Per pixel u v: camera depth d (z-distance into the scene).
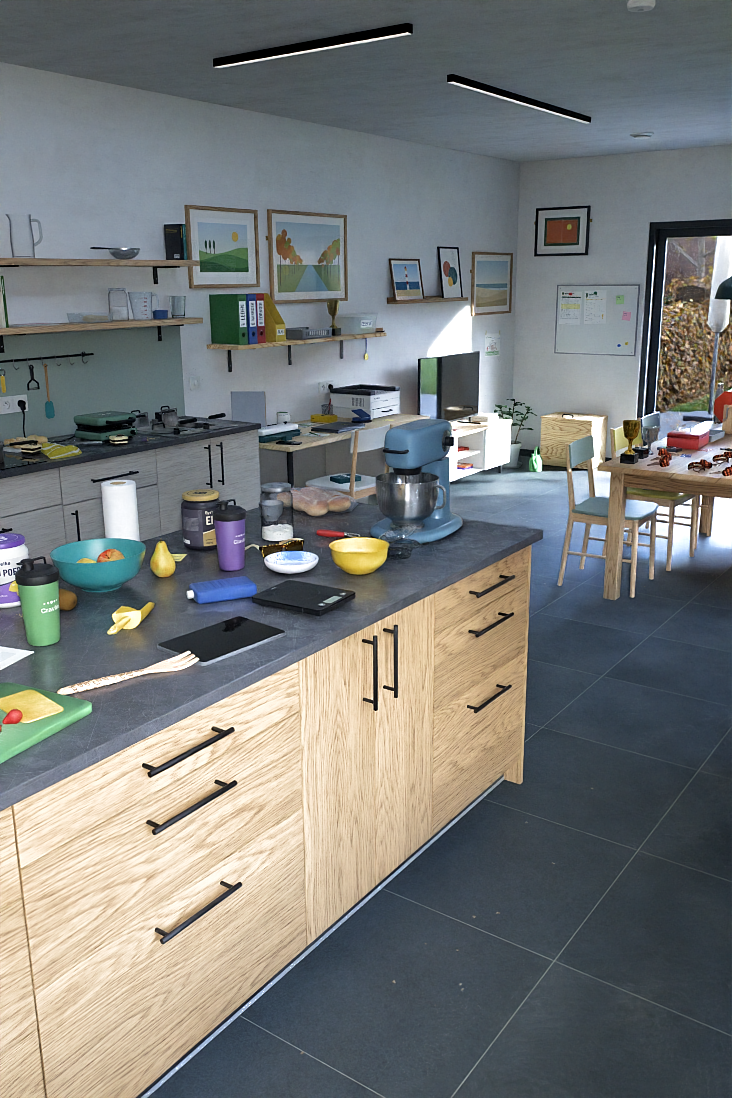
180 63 4.686
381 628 2.492
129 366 5.522
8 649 2.167
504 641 3.109
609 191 8.509
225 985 2.176
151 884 1.930
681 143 7.750
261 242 6.271
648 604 5.221
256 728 2.131
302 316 6.714
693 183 8.094
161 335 5.674
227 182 5.947
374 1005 2.368
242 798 2.127
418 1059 2.205
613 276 8.655
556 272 8.953
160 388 5.737
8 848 1.632
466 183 8.214
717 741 3.686
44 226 4.949
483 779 3.132
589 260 8.748
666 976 2.457
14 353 4.905
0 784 1.591
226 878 2.122
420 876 2.874
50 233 4.983
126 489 2.771
